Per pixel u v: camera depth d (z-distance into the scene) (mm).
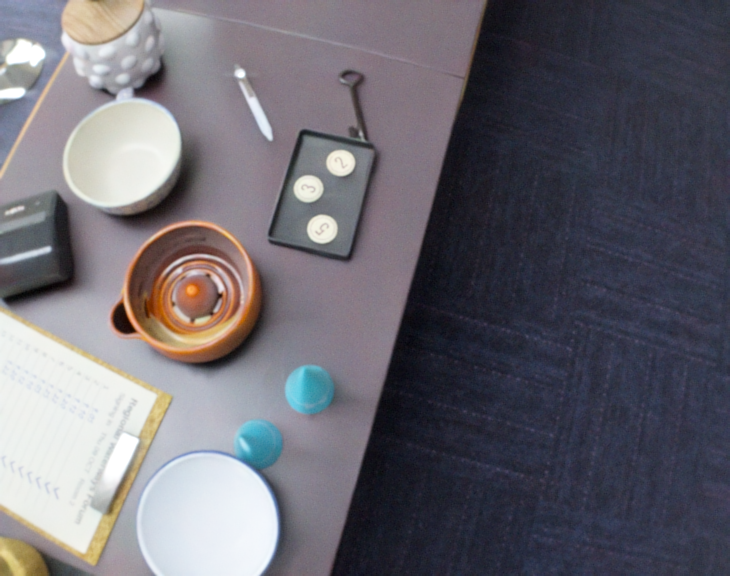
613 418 1615
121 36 717
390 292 751
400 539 1497
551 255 1754
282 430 694
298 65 848
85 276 738
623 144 1889
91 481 659
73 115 810
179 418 692
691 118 1944
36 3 1976
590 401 1627
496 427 1596
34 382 689
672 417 1622
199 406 697
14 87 1828
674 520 1533
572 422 1608
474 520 1519
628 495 1551
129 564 637
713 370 1670
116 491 649
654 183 1851
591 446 1589
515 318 1690
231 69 842
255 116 810
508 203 1798
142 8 728
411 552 1488
